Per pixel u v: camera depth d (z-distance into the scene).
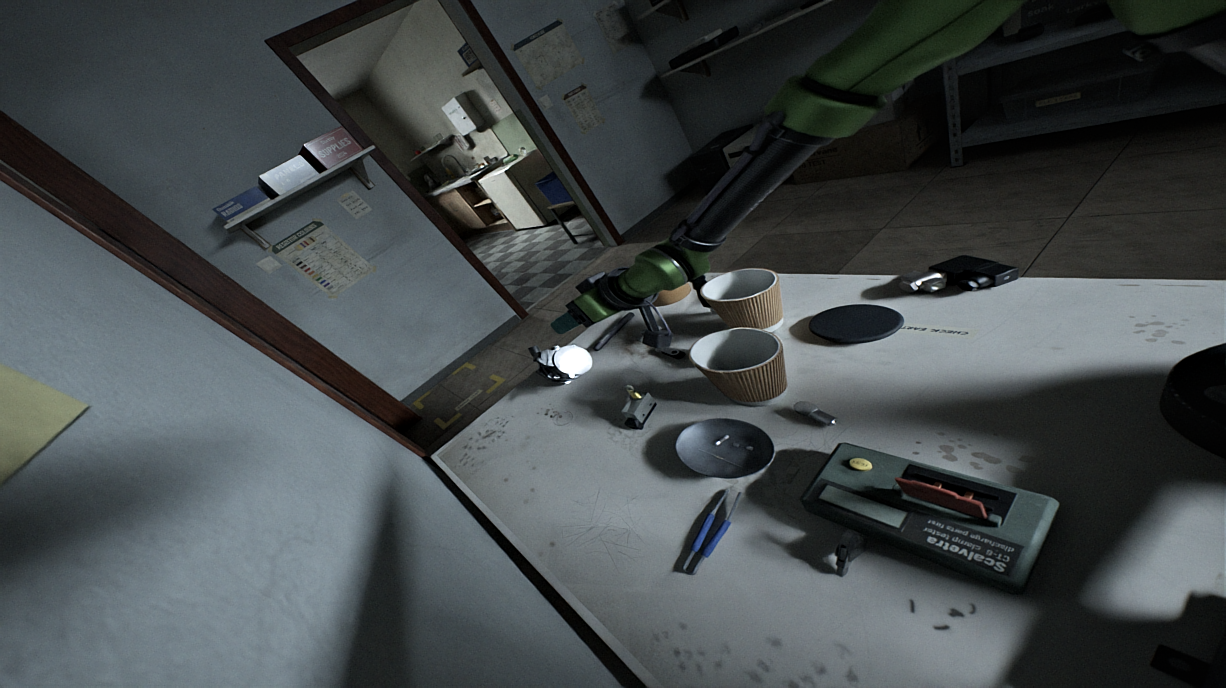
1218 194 1.164
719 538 0.436
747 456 0.490
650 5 2.453
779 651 0.347
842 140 2.075
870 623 0.335
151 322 0.401
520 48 2.293
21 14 1.446
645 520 0.497
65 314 0.279
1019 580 0.297
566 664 0.337
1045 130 1.579
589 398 0.729
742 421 0.517
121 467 0.177
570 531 0.532
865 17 1.933
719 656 0.363
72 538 0.130
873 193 1.973
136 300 0.436
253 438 0.311
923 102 1.928
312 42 1.896
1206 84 1.363
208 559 0.163
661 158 2.949
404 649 0.199
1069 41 1.379
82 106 1.564
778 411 0.531
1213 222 1.107
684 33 2.462
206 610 0.140
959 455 0.400
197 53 1.681
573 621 0.487
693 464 0.506
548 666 0.307
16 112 1.491
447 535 0.445
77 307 0.305
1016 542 0.312
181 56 1.661
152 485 0.180
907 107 1.966
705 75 2.558
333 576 0.215
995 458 0.384
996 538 0.319
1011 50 1.508
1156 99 1.416
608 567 0.472
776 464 0.477
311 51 3.341
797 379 0.557
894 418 0.456
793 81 0.266
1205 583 0.276
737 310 0.621
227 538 0.183
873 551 0.371
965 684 0.288
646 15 2.322
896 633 0.324
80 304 0.315
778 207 2.301
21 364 0.194
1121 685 0.260
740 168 0.312
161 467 0.197
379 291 2.238
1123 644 0.271
